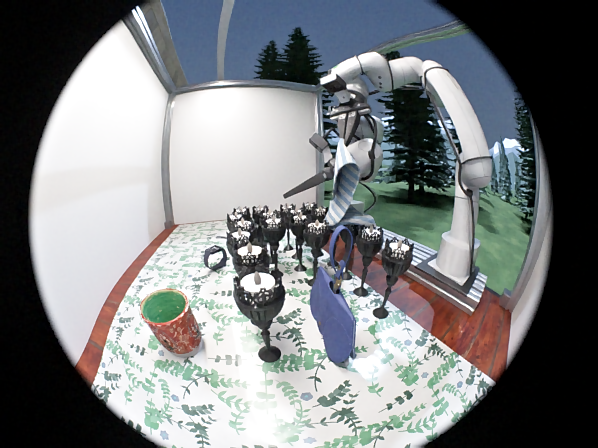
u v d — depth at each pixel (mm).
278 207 1065
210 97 770
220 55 472
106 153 240
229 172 926
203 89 735
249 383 147
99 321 111
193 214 910
